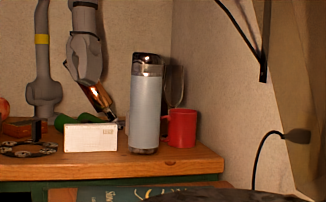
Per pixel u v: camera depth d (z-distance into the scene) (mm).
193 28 1349
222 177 1119
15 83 1454
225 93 1106
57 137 1191
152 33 1569
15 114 1469
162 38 1583
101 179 1016
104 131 1067
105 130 1070
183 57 1446
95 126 1057
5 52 1428
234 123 1051
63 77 1500
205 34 1246
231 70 1070
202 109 1268
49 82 1350
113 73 1550
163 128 1388
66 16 1471
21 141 1107
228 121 1086
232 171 1059
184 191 566
